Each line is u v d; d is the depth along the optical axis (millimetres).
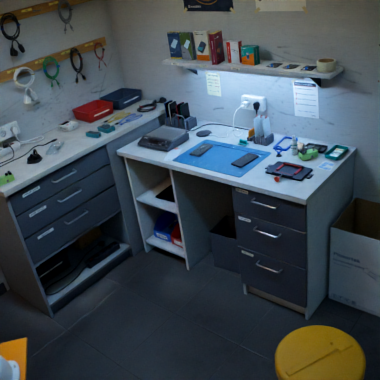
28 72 2776
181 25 2814
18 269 2711
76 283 2849
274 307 2586
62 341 2560
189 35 2665
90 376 2320
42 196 2500
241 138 2724
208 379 2217
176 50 2803
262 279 2519
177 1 2746
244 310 2598
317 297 2496
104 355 2435
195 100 3032
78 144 2717
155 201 2930
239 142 2654
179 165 2517
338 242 2357
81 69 3023
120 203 2972
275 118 2690
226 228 3031
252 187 2225
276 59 2502
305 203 2060
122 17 3105
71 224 2699
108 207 2898
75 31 2991
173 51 2821
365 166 2451
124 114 3063
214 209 3040
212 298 2720
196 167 2469
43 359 2456
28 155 2678
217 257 2922
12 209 2372
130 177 2919
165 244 3091
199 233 2969
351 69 2251
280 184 2196
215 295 2739
